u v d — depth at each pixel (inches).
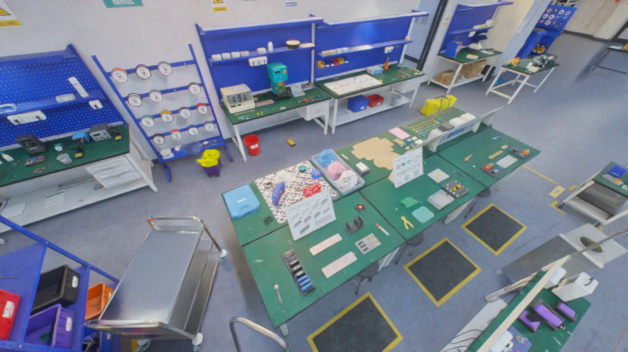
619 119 200.33
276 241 75.06
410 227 80.07
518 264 87.08
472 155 110.16
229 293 91.48
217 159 133.44
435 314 87.70
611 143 173.42
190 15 108.14
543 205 127.97
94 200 115.80
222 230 112.04
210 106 130.44
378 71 178.97
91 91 105.70
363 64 181.16
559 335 57.26
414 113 200.03
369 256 72.02
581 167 152.38
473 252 106.56
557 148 167.26
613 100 227.78
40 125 104.22
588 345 81.67
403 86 184.77
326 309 88.12
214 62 116.86
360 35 162.38
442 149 113.33
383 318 86.04
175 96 127.13
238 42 124.63
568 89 244.95
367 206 86.36
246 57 123.38
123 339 79.97
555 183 140.84
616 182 108.22
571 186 139.28
